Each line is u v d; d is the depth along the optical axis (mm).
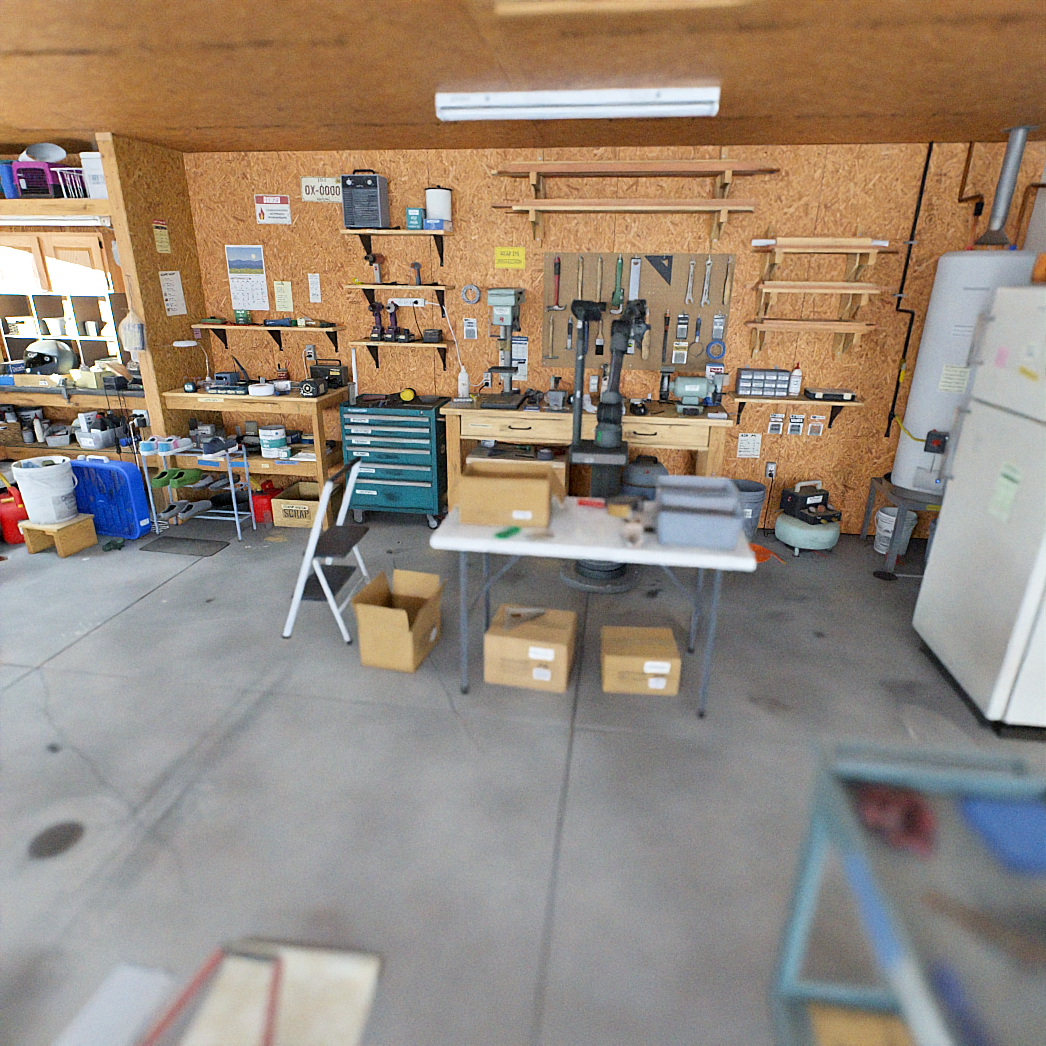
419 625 3003
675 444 4073
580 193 4194
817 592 3830
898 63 2433
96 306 4850
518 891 1950
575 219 4251
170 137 3981
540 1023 1607
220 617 3466
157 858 2043
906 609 3647
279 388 4502
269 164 4412
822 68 2503
